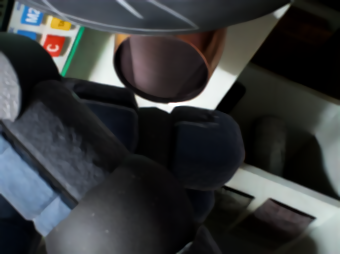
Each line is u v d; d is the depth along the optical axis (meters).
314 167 1.371
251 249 1.362
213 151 0.120
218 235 1.344
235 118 1.449
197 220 0.139
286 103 1.378
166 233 0.085
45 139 0.085
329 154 1.324
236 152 0.122
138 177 0.087
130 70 0.517
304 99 1.358
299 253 1.276
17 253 0.093
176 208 0.088
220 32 0.484
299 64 1.602
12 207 0.096
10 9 0.512
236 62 0.598
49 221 0.087
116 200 0.084
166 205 0.086
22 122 0.085
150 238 0.084
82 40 0.616
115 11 0.253
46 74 0.094
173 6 0.249
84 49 0.625
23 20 0.519
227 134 0.123
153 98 0.513
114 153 0.089
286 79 1.337
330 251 1.157
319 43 1.537
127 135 0.114
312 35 1.522
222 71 0.611
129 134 0.114
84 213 0.084
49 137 0.085
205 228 0.094
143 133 0.118
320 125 1.412
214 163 0.120
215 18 0.268
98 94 0.117
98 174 0.086
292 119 1.414
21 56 0.088
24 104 0.085
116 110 0.116
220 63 0.603
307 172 1.396
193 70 0.536
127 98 0.119
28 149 0.085
